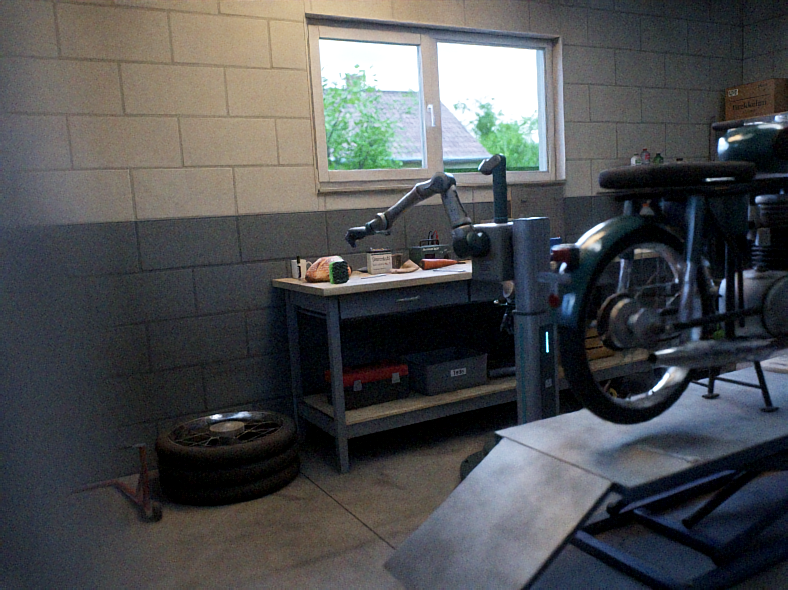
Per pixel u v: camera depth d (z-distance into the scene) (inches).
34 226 4.31
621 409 86.38
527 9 173.16
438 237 165.74
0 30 4.20
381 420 133.38
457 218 114.50
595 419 96.63
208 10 135.69
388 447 142.84
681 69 201.80
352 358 157.14
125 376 133.66
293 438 127.51
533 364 114.18
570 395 173.26
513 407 165.87
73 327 128.44
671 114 201.27
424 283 132.49
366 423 131.83
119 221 130.91
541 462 83.84
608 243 81.81
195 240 138.01
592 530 100.35
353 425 130.50
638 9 191.58
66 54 124.33
